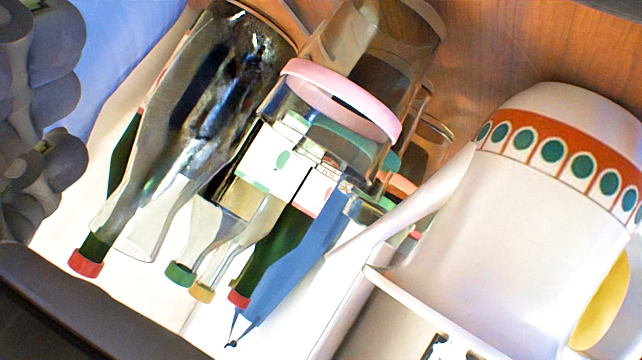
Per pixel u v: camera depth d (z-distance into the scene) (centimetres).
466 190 28.3
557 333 26.0
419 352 218.1
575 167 25.6
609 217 25.7
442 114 46.6
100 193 70.0
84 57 32.1
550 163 25.9
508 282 25.5
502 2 24.9
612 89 26.2
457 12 28.3
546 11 23.5
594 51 24.1
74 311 6.7
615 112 26.6
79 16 10.6
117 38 32.8
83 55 32.0
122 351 6.5
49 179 15.2
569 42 24.7
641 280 30.1
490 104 37.8
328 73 27.9
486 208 26.9
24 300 6.6
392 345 232.9
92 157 65.7
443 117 47.2
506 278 25.6
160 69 68.3
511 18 25.8
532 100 28.0
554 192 25.7
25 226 14.5
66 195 65.1
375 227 29.6
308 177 85.7
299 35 49.3
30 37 9.7
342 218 230.8
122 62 34.3
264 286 233.0
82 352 6.4
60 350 6.3
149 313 95.5
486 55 31.1
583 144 25.8
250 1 48.2
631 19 16.4
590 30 22.9
